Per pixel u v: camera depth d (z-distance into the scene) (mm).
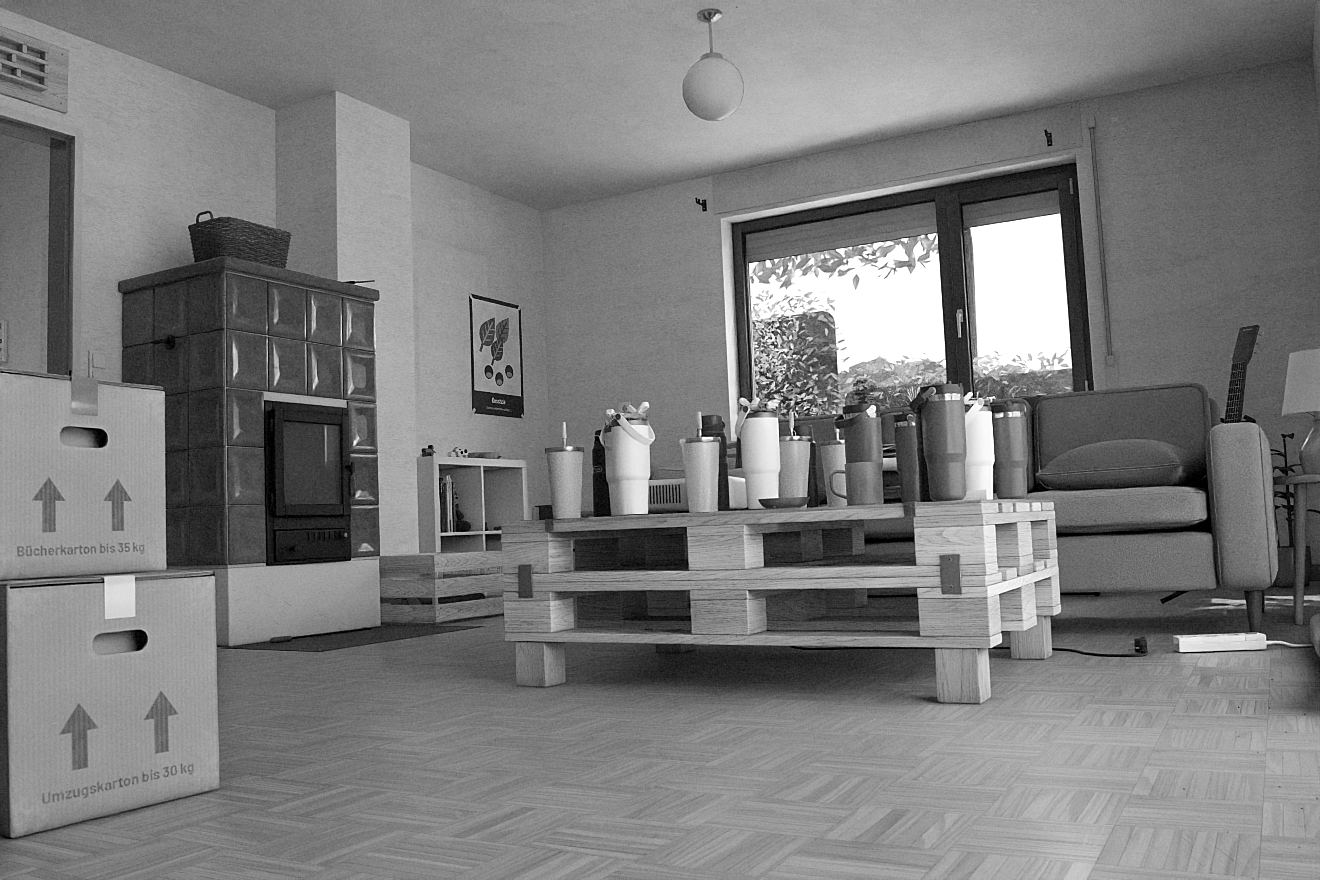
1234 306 5186
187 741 1675
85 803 1529
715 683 2676
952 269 5977
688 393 6594
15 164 5514
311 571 4457
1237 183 5201
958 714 2113
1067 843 1257
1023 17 4602
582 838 1374
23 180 5470
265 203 5181
